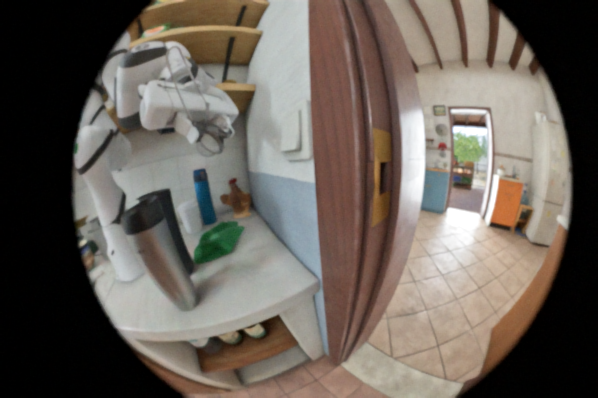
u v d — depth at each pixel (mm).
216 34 213
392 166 141
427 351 265
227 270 231
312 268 248
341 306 168
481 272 605
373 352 402
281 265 269
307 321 275
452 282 710
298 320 253
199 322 91
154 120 68
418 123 213
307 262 260
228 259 267
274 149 287
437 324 424
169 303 90
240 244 336
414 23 755
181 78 107
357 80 98
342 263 148
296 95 187
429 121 2051
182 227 382
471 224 1435
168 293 81
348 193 125
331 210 148
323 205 158
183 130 111
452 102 1571
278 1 188
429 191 2165
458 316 382
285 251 319
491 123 1037
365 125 111
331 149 132
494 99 813
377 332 544
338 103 112
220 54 339
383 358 340
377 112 111
